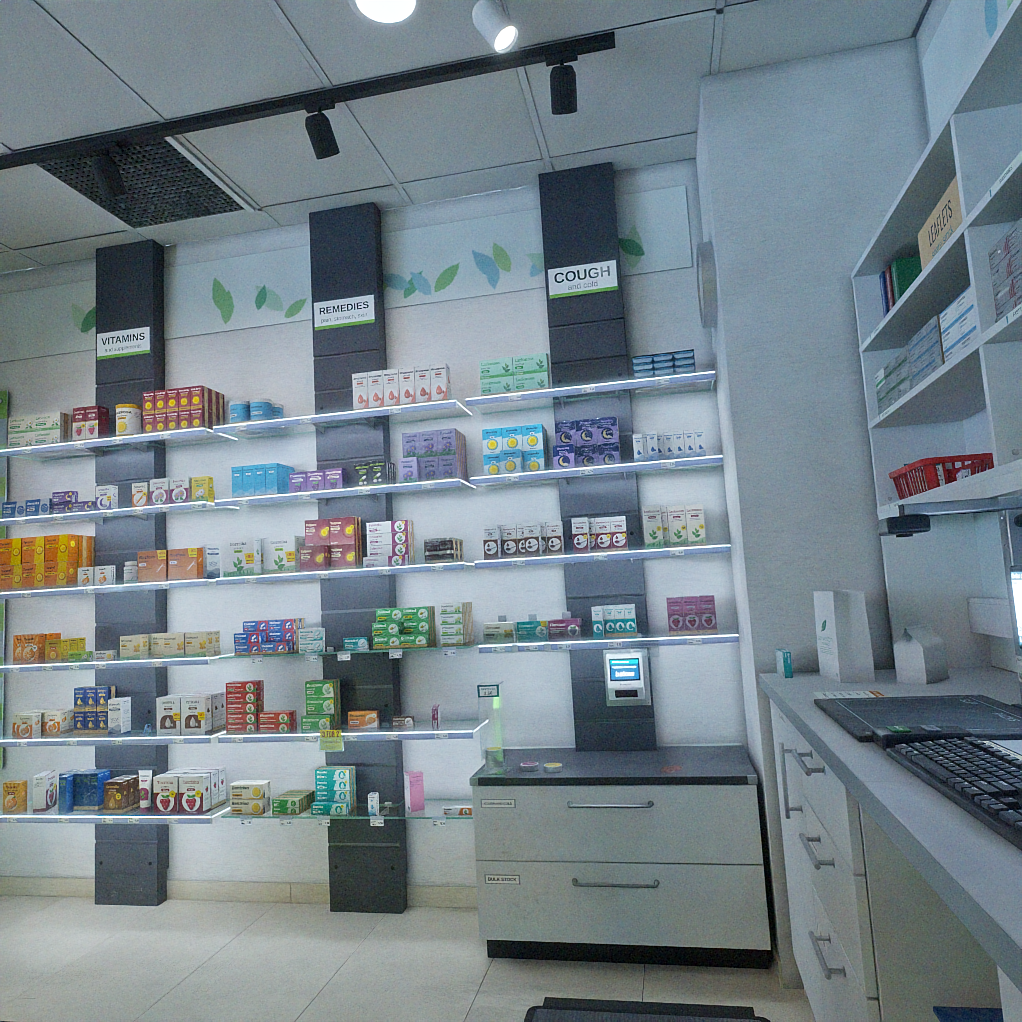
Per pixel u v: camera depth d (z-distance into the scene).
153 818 2.968
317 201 3.188
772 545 2.349
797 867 1.976
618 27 2.330
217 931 2.841
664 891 2.366
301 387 3.289
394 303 3.229
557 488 3.014
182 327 3.434
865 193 2.391
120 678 3.248
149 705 3.207
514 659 2.985
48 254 3.517
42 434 3.287
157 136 2.634
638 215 3.044
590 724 2.823
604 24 2.274
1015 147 1.488
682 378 2.704
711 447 2.905
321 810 2.861
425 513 3.118
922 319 2.034
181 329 3.434
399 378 2.959
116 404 3.381
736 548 2.608
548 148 2.900
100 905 3.160
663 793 2.394
